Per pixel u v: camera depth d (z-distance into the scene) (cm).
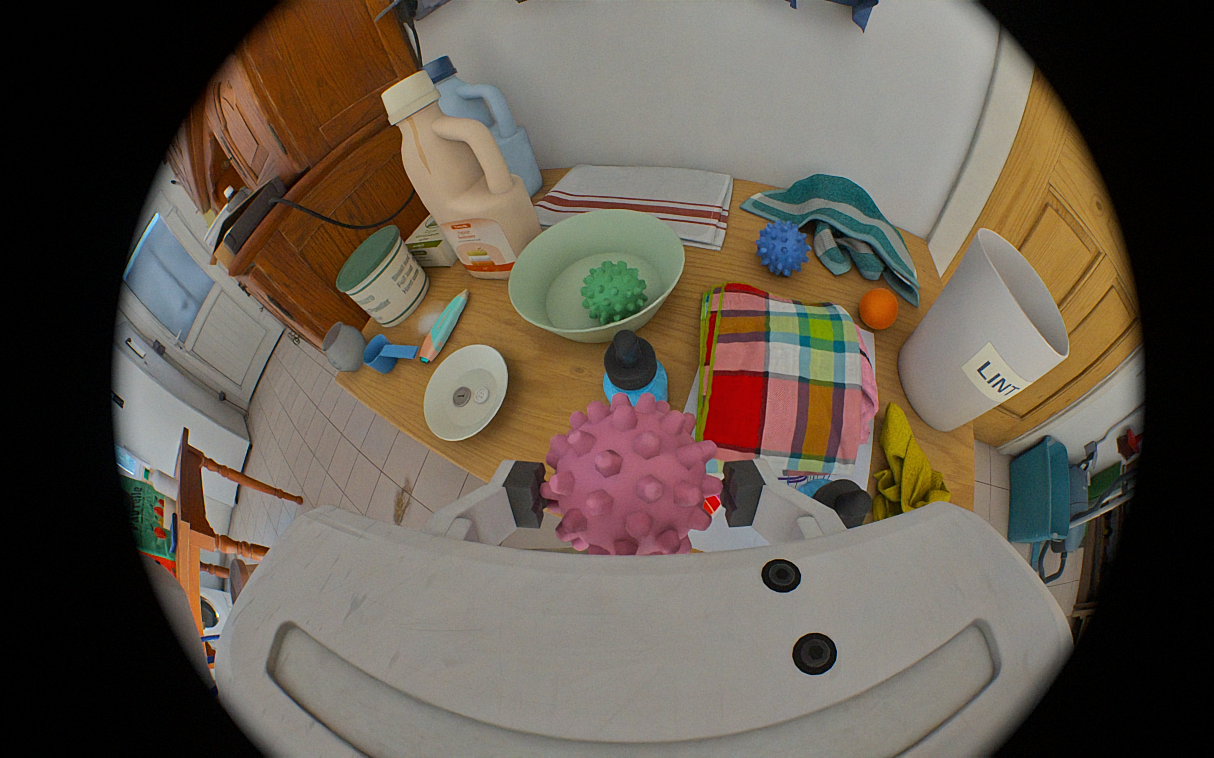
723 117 34.7
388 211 42.3
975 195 20.7
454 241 32.2
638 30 24.9
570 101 38.6
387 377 33.8
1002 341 10.9
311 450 103.8
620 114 39.3
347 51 15.6
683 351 29.4
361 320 44.3
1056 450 36.5
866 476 21.5
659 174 43.6
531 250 32.3
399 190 42.5
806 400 22.5
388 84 27.5
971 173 18.7
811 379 22.8
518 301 29.0
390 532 5.6
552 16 23.7
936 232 30.6
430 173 23.3
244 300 117.5
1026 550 39.0
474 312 35.9
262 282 22.9
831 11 12.9
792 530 8.0
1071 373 21.7
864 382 21.5
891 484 20.1
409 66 28.5
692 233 35.8
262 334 145.2
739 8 17.9
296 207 22.5
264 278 23.0
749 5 17.0
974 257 12.2
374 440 100.5
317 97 17.1
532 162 43.0
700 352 27.2
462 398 29.7
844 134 28.4
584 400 28.5
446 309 35.1
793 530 7.3
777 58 23.0
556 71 33.4
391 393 32.4
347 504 89.1
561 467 9.8
